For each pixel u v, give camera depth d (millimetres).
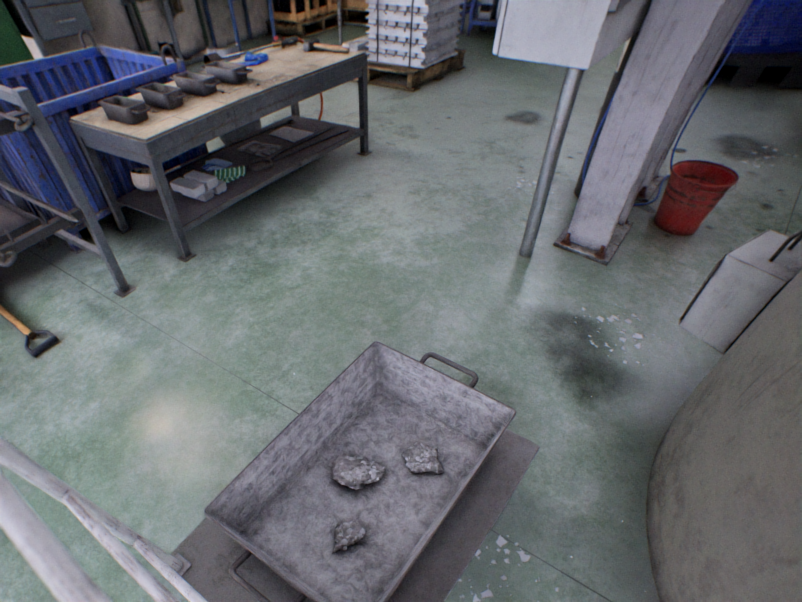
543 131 2894
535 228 1837
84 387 1592
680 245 2022
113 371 1633
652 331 1663
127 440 1440
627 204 2017
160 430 1459
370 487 1064
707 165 1988
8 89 1334
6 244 1448
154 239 2188
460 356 1601
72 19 3205
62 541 1234
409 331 1684
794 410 721
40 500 1317
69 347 1731
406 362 1116
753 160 2554
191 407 1510
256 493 990
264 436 1428
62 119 1833
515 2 1209
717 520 878
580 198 1838
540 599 1103
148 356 1669
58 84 2309
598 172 1720
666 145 2089
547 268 1909
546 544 1187
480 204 2258
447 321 1712
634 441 1367
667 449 1197
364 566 954
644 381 1512
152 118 1740
